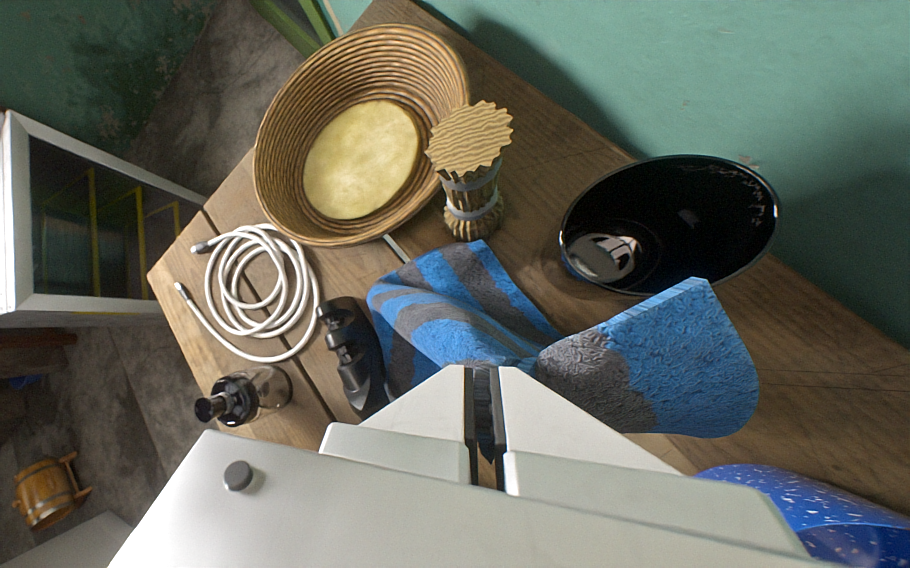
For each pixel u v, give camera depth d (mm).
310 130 399
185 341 525
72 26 1359
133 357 1861
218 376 484
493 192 223
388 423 83
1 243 782
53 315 885
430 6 340
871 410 193
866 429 194
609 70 224
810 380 205
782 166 180
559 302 272
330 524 53
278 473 64
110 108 1690
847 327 198
